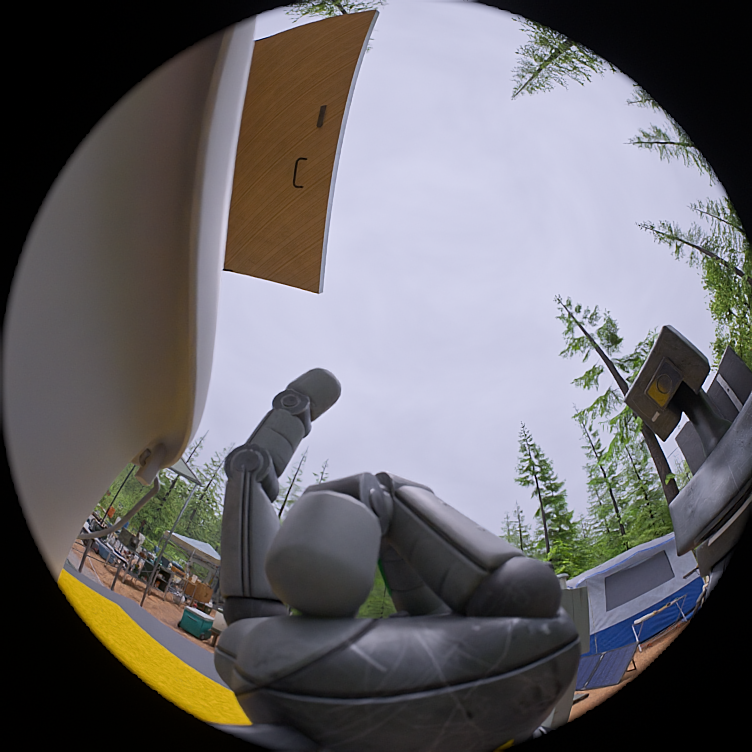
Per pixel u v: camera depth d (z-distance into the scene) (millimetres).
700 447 214
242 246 1111
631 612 1766
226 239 1116
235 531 65
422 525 61
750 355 3250
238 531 65
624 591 2208
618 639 1486
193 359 53
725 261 3519
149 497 98
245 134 773
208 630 2180
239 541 63
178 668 149
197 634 1904
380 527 60
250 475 82
